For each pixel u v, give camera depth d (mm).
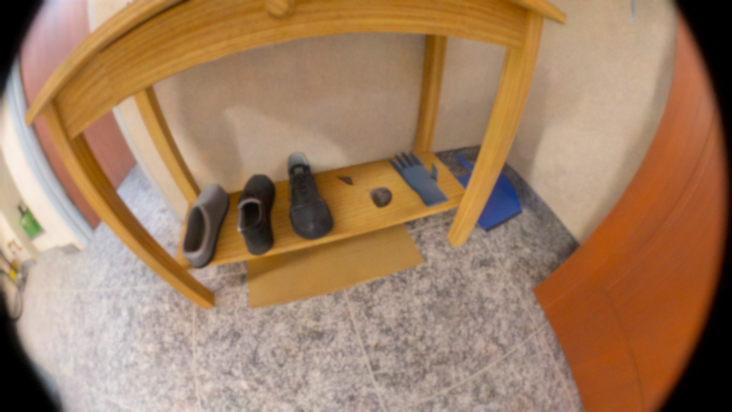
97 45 79
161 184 600
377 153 808
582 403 205
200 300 472
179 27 139
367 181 637
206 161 618
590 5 232
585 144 456
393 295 560
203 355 411
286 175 756
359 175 656
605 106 346
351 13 192
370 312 529
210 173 650
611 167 375
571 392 256
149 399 255
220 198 543
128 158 1023
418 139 726
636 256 189
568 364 324
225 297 543
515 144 766
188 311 495
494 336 447
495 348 424
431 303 536
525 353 393
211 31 158
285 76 537
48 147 295
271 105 579
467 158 951
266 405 345
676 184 94
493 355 412
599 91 350
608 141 368
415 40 556
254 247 449
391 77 624
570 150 521
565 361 335
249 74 499
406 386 389
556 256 585
